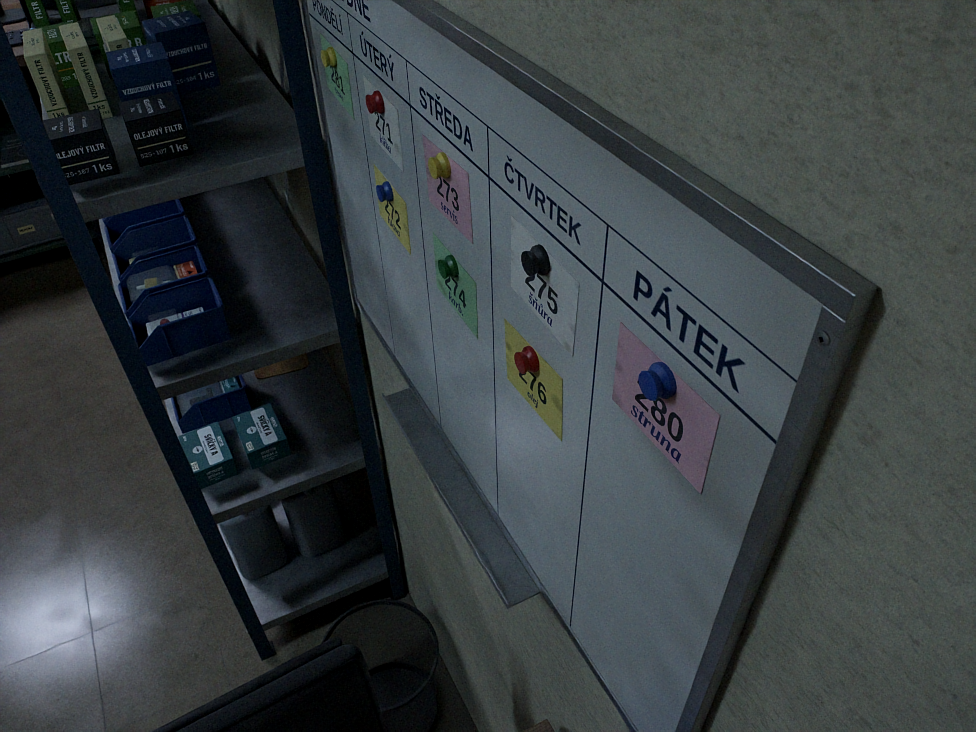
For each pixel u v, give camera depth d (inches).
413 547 68.40
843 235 13.57
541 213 22.93
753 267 15.24
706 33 14.97
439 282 34.14
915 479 13.87
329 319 56.21
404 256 37.99
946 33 10.64
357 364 58.10
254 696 36.99
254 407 69.79
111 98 52.79
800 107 13.48
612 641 29.33
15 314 119.65
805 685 19.27
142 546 86.08
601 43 18.23
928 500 13.74
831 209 13.62
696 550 21.09
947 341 12.32
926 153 11.56
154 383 51.59
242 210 68.44
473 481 39.75
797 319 14.59
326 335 55.26
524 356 26.77
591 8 18.12
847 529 15.99
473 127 25.34
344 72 36.87
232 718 36.23
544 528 32.25
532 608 39.88
